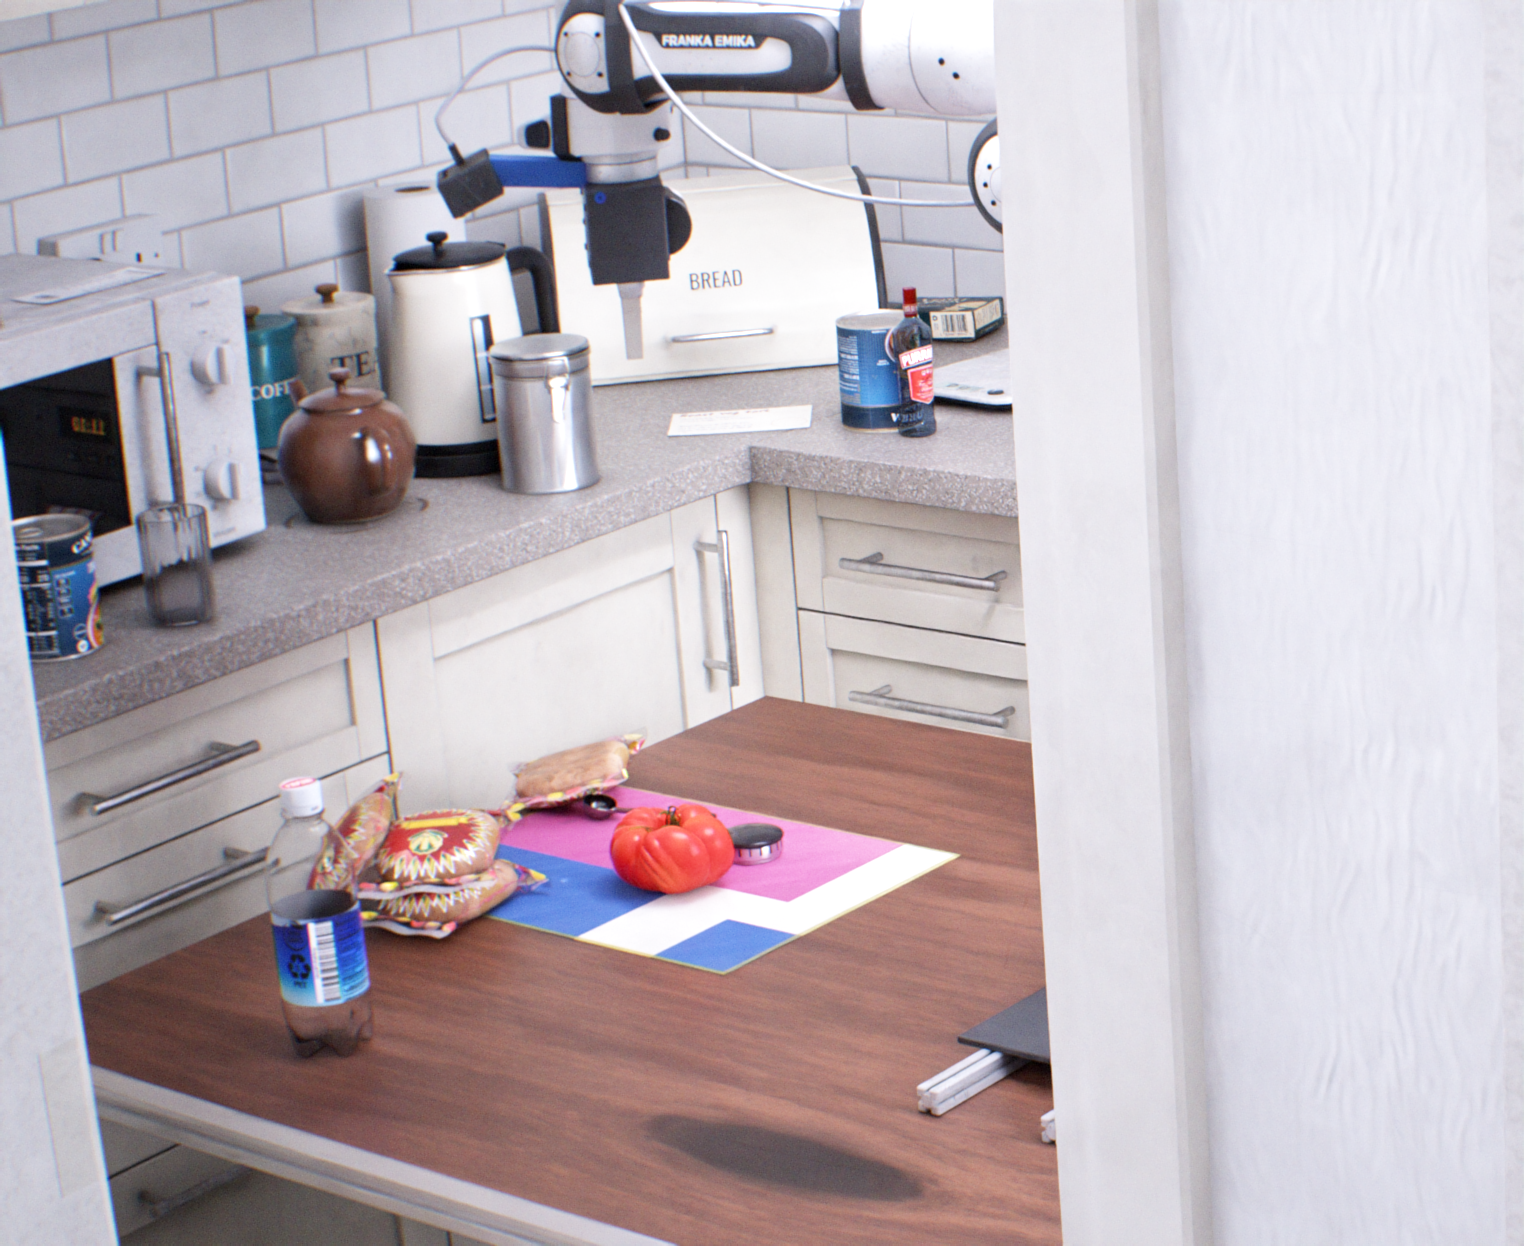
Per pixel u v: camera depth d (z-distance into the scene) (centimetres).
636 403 413.8
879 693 395.6
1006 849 335.4
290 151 413.3
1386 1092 144.4
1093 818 146.2
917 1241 260.8
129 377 344.7
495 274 385.1
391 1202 278.8
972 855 334.2
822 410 407.0
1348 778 141.3
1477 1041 141.5
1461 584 136.2
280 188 412.9
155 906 331.3
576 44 284.2
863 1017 299.6
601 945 316.0
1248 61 134.8
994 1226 262.7
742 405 410.7
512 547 365.4
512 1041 296.7
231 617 339.4
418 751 363.7
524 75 443.4
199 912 342.7
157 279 354.2
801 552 399.0
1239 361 138.7
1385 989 143.1
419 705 363.0
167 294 347.7
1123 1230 151.4
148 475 348.5
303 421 366.7
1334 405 137.0
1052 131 138.2
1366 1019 144.0
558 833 342.8
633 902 325.4
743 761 361.0
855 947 314.1
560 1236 269.2
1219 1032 148.0
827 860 333.9
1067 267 139.5
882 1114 281.5
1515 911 102.1
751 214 429.8
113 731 329.9
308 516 370.8
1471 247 132.0
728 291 424.2
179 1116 290.7
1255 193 136.2
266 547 362.2
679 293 423.2
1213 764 144.5
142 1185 339.6
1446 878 140.2
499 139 441.5
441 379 383.9
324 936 290.6
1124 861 146.0
